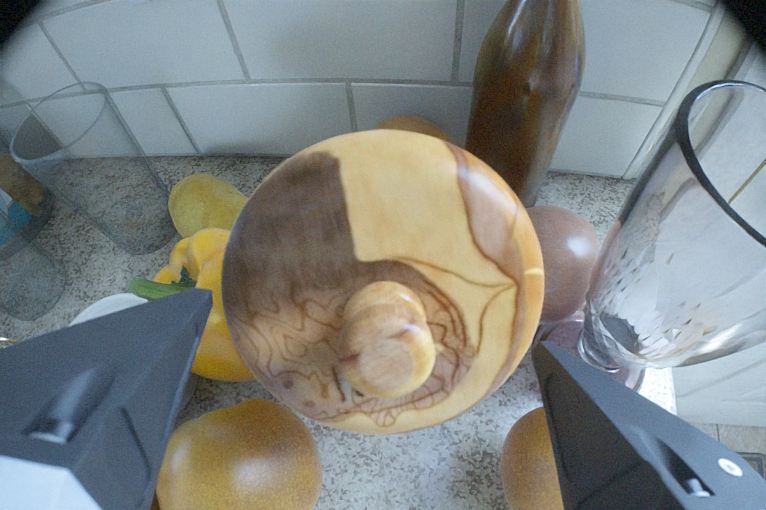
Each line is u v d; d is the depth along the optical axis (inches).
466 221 3.73
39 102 12.52
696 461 3.04
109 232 13.61
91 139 14.19
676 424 3.54
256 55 10.65
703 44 8.30
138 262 12.98
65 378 2.44
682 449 3.17
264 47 10.40
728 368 27.81
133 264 12.97
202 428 7.40
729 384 30.54
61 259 13.32
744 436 42.15
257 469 7.16
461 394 4.55
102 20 9.71
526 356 10.88
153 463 3.04
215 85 11.72
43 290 12.86
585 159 12.50
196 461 6.96
